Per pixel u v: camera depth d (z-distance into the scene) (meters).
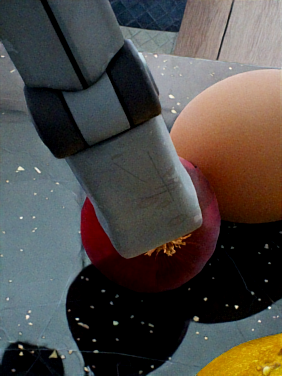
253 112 0.198
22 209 0.214
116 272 0.184
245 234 0.223
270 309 0.202
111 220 0.130
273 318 0.200
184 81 0.281
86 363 0.178
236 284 0.207
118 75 0.106
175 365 0.183
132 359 0.182
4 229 0.207
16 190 0.219
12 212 0.212
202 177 0.189
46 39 0.100
